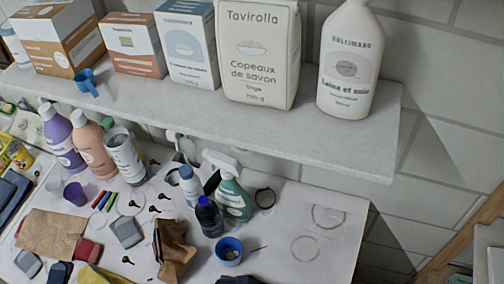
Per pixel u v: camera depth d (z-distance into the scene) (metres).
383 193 0.900
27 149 1.205
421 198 0.854
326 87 0.534
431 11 0.487
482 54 0.498
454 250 0.903
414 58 0.570
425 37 0.528
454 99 0.593
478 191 0.745
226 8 0.477
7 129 1.311
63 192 1.033
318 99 0.570
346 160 0.510
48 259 0.875
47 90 0.695
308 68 0.659
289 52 0.487
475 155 0.667
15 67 0.790
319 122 0.564
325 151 0.525
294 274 0.823
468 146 0.659
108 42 0.639
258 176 1.026
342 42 0.456
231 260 0.804
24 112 1.289
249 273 0.835
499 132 0.595
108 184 1.044
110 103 0.639
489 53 0.490
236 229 0.919
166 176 1.019
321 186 0.982
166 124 0.591
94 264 0.861
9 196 1.003
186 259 0.867
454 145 0.675
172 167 1.071
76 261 0.872
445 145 0.687
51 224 0.952
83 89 0.660
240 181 1.019
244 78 0.550
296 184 0.998
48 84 0.710
